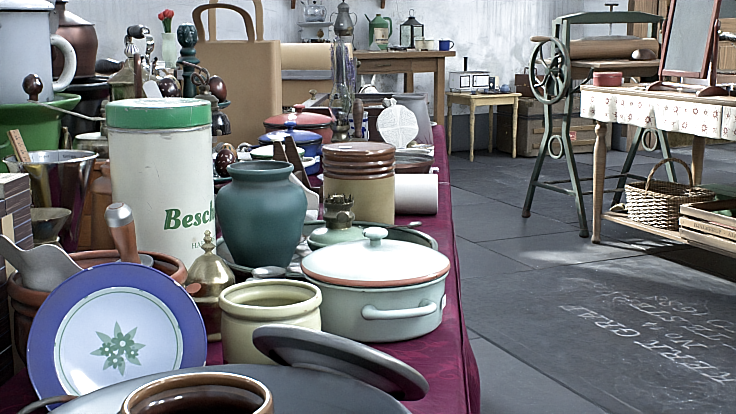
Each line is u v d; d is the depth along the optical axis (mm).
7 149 1358
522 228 4837
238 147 2214
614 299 3622
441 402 805
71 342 736
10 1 1320
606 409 2620
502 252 4350
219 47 2239
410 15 7005
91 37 1631
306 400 718
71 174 1183
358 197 1367
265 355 788
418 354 919
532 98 7363
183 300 771
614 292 3713
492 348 3098
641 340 3167
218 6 2127
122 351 750
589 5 7760
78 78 1617
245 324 816
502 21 7538
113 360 746
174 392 585
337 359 712
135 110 976
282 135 1920
